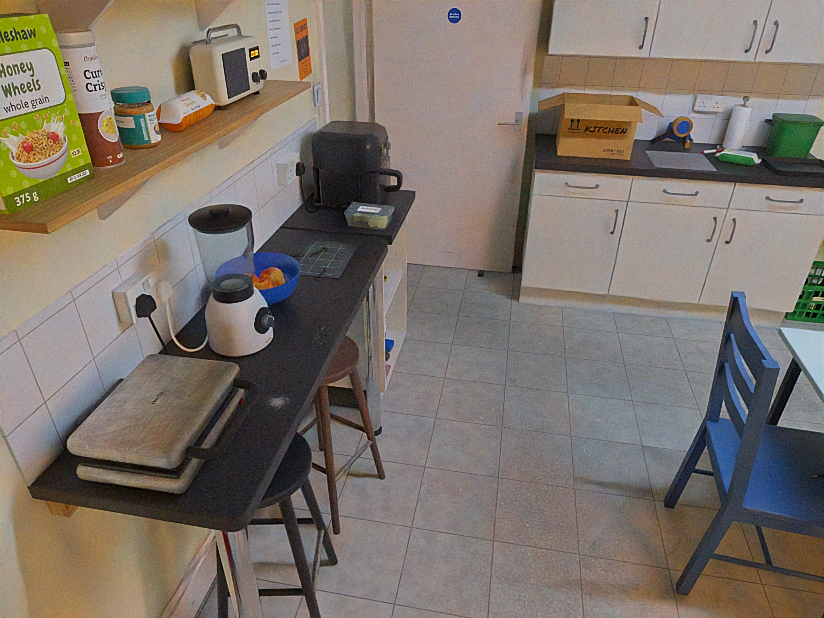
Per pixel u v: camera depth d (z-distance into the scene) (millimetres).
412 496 2277
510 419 2665
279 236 2159
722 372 1878
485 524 2168
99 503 1121
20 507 1127
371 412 2498
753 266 3128
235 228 1338
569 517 2200
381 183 2360
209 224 1326
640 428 2625
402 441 2536
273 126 2101
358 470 2389
